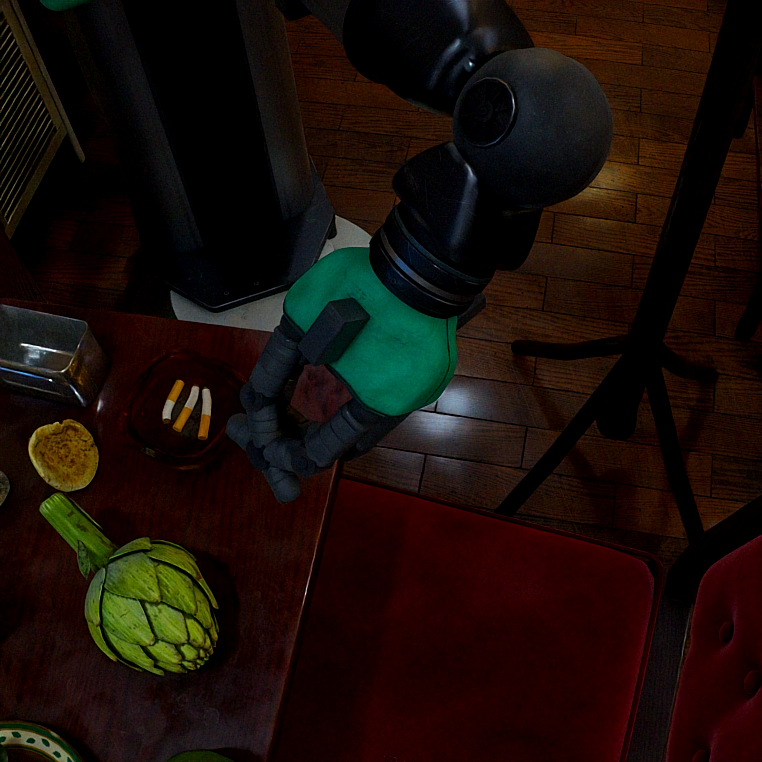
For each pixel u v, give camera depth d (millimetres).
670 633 925
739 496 1356
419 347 444
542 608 885
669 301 1023
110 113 1209
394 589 907
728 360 1479
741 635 664
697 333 1510
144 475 732
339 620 895
